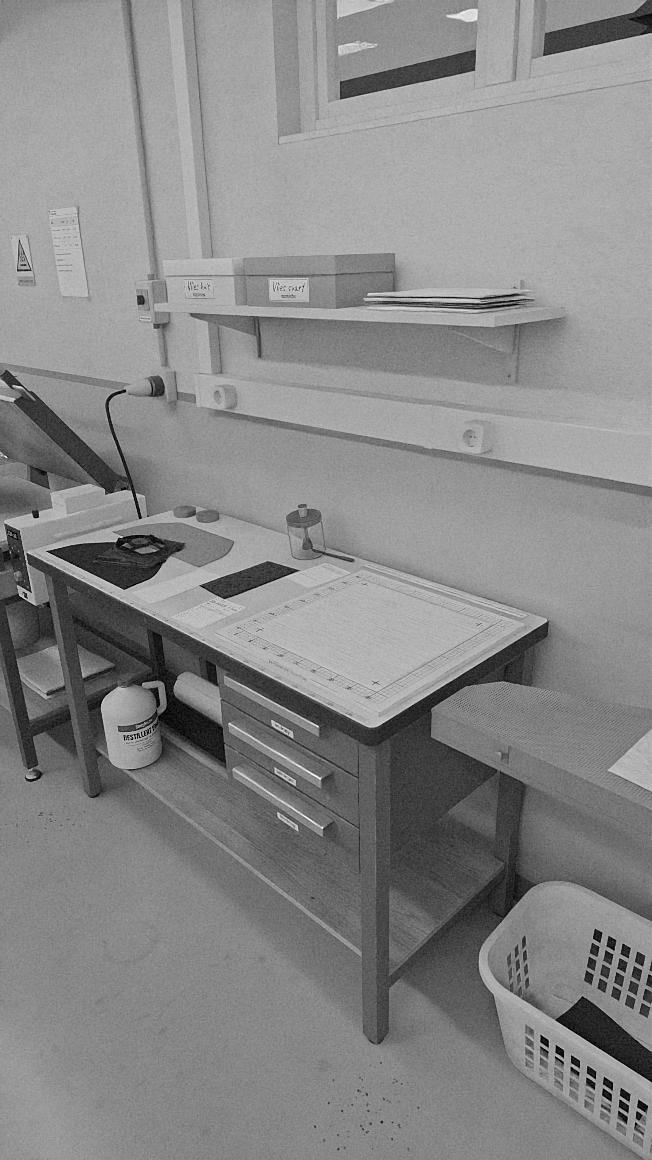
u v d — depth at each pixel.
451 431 1.787
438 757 1.737
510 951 1.795
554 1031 1.538
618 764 1.251
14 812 2.608
